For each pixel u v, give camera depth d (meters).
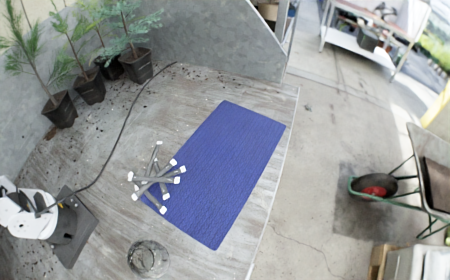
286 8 0.436
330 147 1.446
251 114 0.449
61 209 0.235
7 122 0.259
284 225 1.095
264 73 0.523
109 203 0.314
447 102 1.183
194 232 0.293
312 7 4.595
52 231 0.197
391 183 0.862
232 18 0.413
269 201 0.331
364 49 2.266
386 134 1.556
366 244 0.972
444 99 1.218
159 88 0.514
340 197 1.193
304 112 1.670
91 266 0.235
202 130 0.419
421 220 0.998
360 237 1.008
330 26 3.446
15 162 0.307
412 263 0.530
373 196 0.973
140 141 0.403
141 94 0.500
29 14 0.206
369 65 2.436
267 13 1.073
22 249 0.202
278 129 0.424
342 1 1.972
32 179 0.320
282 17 0.464
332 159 1.379
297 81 1.955
